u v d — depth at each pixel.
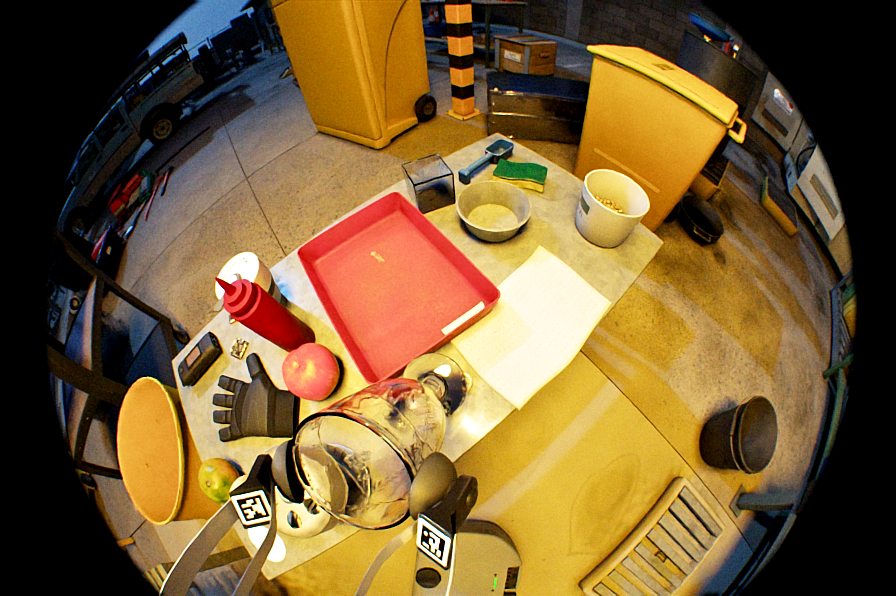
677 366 0.962
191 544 0.058
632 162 0.863
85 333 0.454
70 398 0.343
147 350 0.939
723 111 0.450
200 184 1.861
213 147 2.219
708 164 1.283
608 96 0.731
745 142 1.903
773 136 1.562
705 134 0.539
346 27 0.888
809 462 0.542
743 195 1.420
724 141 1.076
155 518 0.308
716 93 0.545
